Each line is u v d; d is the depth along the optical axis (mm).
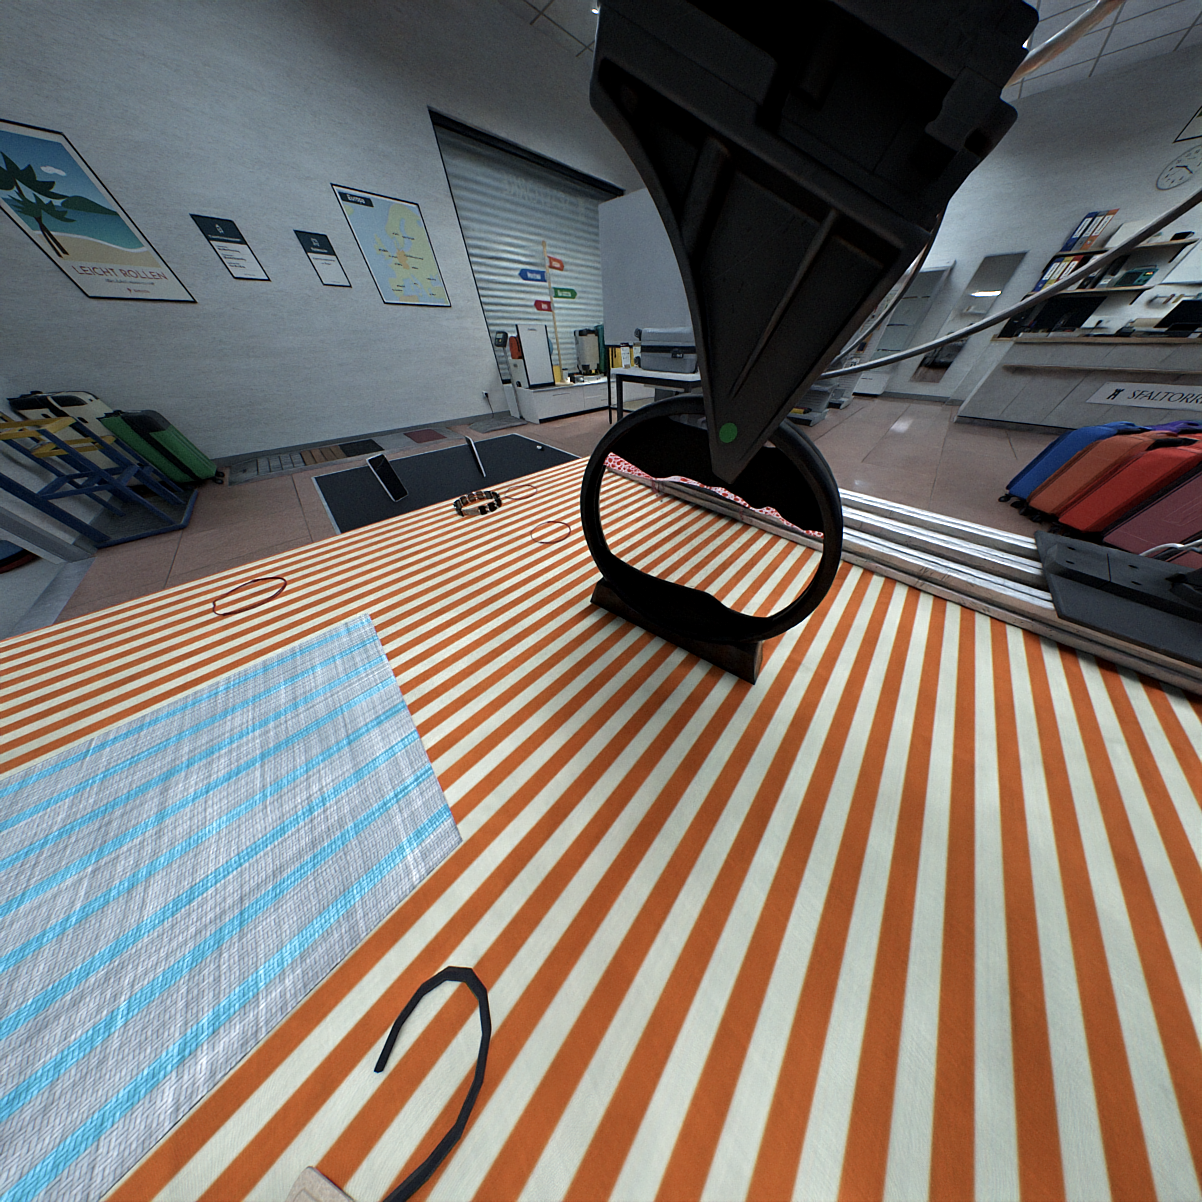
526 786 171
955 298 4473
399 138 2434
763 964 123
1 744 189
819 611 279
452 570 328
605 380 4322
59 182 1687
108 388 2073
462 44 2433
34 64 1530
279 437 2754
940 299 4571
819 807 164
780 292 86
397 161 2482
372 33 2137
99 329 1957
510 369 3524
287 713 203
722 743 189
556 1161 94
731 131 64
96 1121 98
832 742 190
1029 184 3678
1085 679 224
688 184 76
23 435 1327
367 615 274
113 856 147
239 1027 111
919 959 124
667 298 2539
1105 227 3506
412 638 255
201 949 125
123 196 1820
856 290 80
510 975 121
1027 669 231
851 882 141
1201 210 3142
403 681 223
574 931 130
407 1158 94
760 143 63
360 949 126
